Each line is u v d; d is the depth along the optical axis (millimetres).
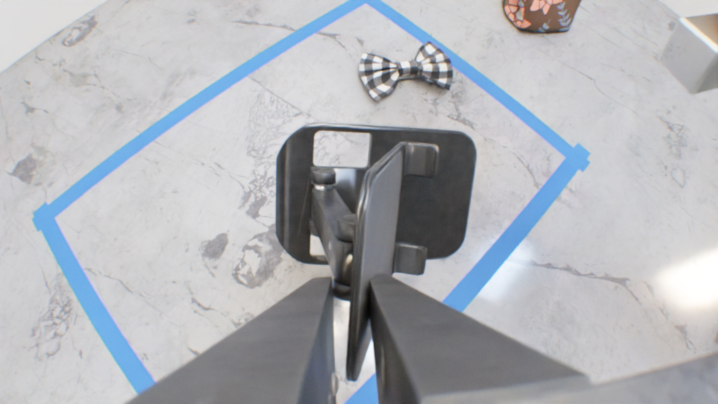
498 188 385
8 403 271
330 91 424
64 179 364
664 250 366
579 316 335
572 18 472
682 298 345
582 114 433
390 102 422
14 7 384
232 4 478
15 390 276
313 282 118
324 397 68
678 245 369
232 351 53
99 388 286
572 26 499
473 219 370
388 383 69
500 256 356
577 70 463
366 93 425
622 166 406
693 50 130
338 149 394
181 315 318
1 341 292
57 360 292
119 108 403
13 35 405
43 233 338
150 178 370
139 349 303
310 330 63
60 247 334
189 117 402
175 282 330
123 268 331
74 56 435
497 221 370
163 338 309
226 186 371
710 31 125
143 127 394
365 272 106
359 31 465
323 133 401
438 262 351
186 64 432
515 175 393
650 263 359
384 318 71
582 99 443
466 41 469
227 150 387
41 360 290
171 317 317
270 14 472
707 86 135
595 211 381
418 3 494
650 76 472
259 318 74
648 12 537
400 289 98
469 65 451
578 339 326
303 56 444
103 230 345
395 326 63
